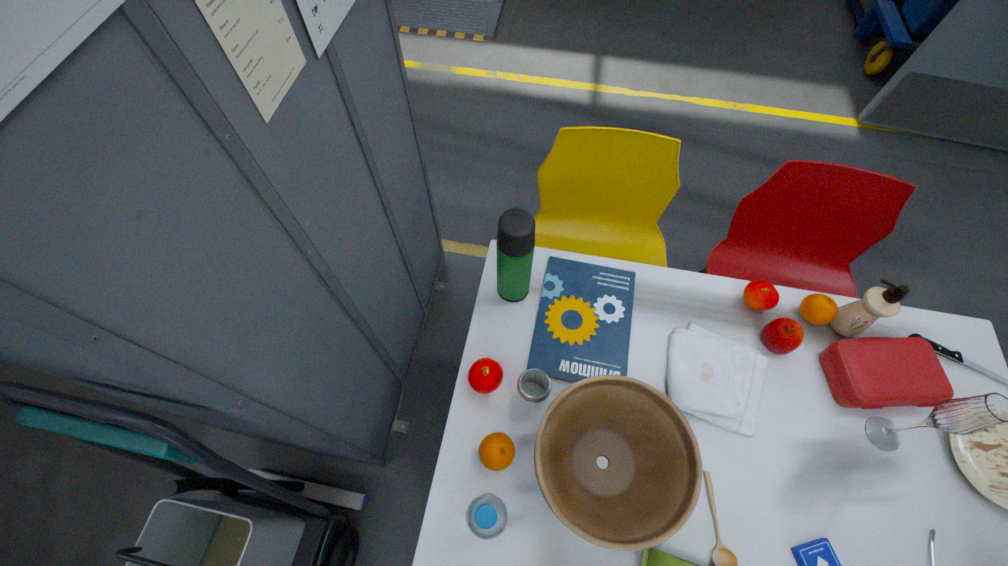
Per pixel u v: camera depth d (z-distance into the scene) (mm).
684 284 1023
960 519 789
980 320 978
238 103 572
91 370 593
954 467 831
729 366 905
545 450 768
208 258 567
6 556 1386
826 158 2208
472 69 2533
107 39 395
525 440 859
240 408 678
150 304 491
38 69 342
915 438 857
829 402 892
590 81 2484
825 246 1317
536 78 2495
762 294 943
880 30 2536
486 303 1000
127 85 422
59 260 388
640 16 2787
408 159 1261
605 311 979
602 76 2505
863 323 904
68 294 400
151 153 460
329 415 1020
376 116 999
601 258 1057
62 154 375
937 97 2097
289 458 1535
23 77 333
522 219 785
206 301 576
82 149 391
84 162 395
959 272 1891
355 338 1098
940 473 826
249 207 629
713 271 1351
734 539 777
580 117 2344
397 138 1149
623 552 769
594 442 848
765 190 1211
